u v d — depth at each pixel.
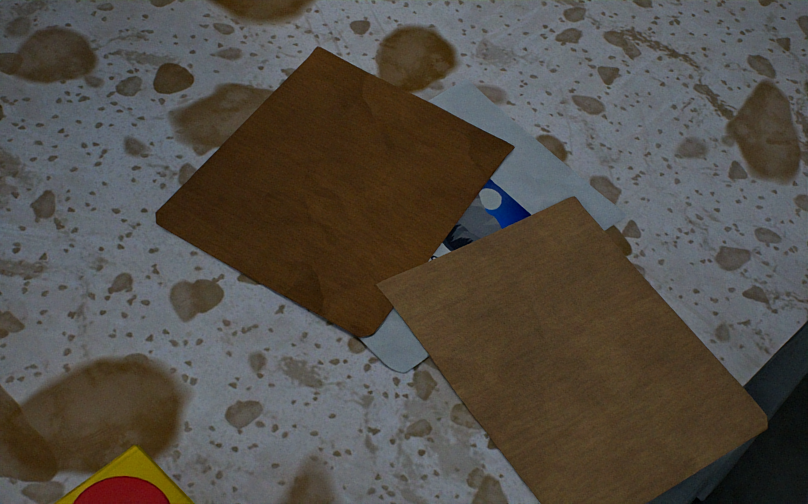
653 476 0.599
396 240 0.664
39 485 0.552
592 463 0.599
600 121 0.746
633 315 0.658
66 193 0.653
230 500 0.561
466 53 0.765
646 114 0.756
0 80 0.695
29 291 0.613
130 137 0.684
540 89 0.756
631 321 0.656
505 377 0.622
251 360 0.608
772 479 1.503
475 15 0.788
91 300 0.615
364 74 0.739
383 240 0.663
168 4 0.753
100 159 0.671
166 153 0.680
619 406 0.622
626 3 0.818
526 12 0.797
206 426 0.582
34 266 0.623
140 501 0.470
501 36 0.780
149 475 0.504
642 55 0.789
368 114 0.719
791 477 1.509
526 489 0.587
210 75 0.722
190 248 0.644
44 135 0.675
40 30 0.723
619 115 0.752
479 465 0.591
